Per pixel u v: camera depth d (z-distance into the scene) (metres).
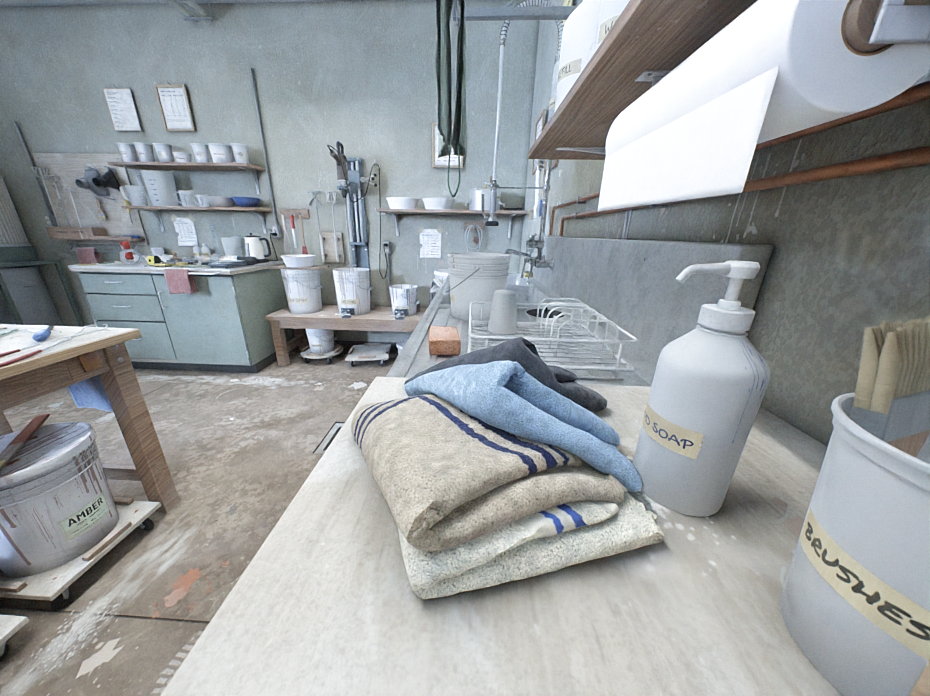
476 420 0.293
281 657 0.176
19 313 2.800
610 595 0.210
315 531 0.251
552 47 1.820
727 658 0.179
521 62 2.331
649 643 0.185
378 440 0.270
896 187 0.316
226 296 2.338
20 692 0.800
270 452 1.687
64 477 0.977
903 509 0.135
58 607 0.962
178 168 2.604
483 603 0.204
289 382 2.470
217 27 2.352
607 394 0.477
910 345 0.149
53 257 3.001
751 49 0.215
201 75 2.457
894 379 0.149
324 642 0.183
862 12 0.180
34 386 0.907
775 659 0.179
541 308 1.124
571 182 1.381
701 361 0.239
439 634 0.188
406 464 0.227
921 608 0.134
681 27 0.338
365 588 0.211
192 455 1.654
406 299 2.602
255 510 1.336
